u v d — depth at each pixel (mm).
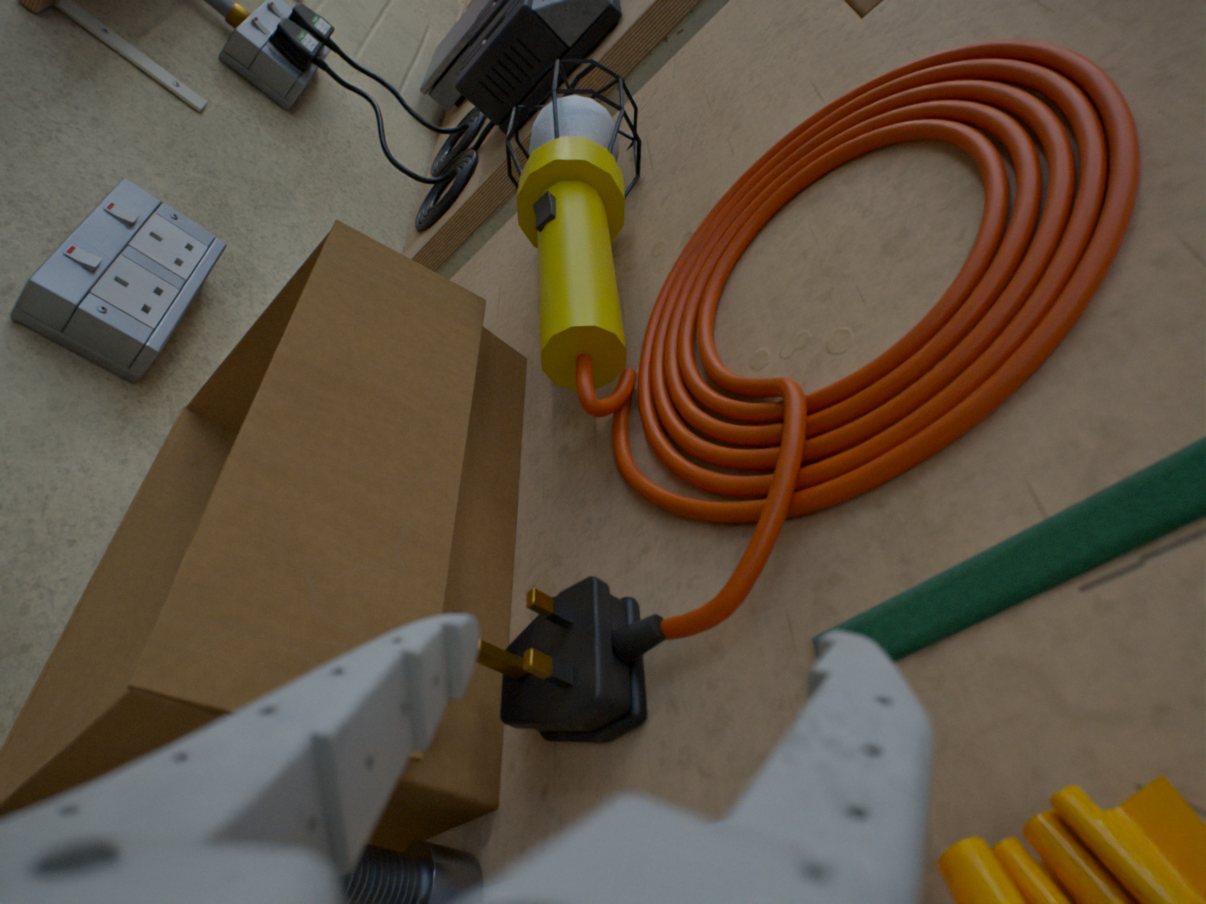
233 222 698
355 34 1097
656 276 386
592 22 687
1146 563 159
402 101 925
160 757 71
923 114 284
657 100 516
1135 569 160
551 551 328
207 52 808
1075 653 160
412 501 301
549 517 343
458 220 790
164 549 412
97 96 655
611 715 236
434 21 1364
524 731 280
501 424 396
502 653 249
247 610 234
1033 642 168
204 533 241
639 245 420
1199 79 209
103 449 493
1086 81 231
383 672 88
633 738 239
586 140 406
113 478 488
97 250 520
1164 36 226
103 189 606
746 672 221
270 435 279
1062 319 196
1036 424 194
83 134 621
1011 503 188
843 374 254
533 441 392
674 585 261
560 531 331
